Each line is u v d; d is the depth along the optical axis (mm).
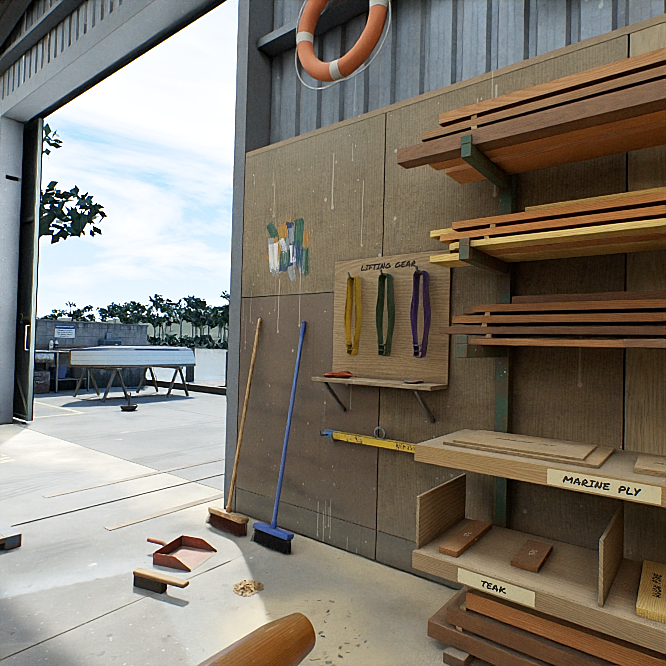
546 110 1637
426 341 2321
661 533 1787
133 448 5089
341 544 2687
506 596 1595
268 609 2074
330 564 2514
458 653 1744
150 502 3406
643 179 1856
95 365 8804
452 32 2620
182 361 10075
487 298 2219
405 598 2193
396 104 2553
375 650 1813
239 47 3352
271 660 541
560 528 2000
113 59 4918
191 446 5257
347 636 1896
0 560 2465
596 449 1751
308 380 2873
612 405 1897
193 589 2225
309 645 594
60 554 2551
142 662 1712
